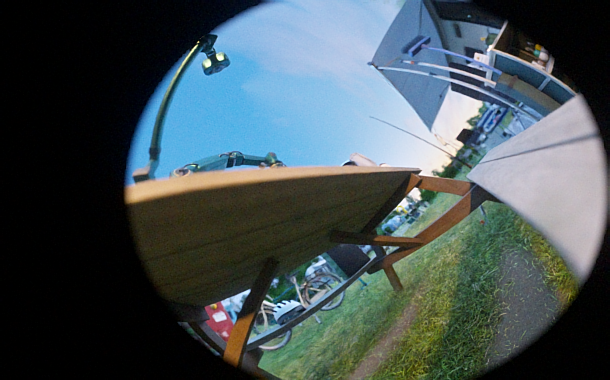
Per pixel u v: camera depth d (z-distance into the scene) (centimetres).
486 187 24.8
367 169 35.9
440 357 15.0
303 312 49.1
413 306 58.8
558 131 6.7
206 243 12.9
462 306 34.5
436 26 101.7
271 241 26.2
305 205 26.1
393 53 119.2
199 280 13.1
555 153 6.9
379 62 120.9
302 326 130.3
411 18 73.4
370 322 66.6
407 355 21.8
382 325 55.2
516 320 11.3
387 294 101.4
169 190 5.7
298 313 54.1
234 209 14.1
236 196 13.3
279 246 30.6
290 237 31.4
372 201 58.5
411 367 15.1
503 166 22.9
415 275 101.1
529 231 35.9
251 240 20.8
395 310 66.5
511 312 15.3
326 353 41.7
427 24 93.0
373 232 99.1
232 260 19.5
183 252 8.9
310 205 27.4
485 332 15.4
